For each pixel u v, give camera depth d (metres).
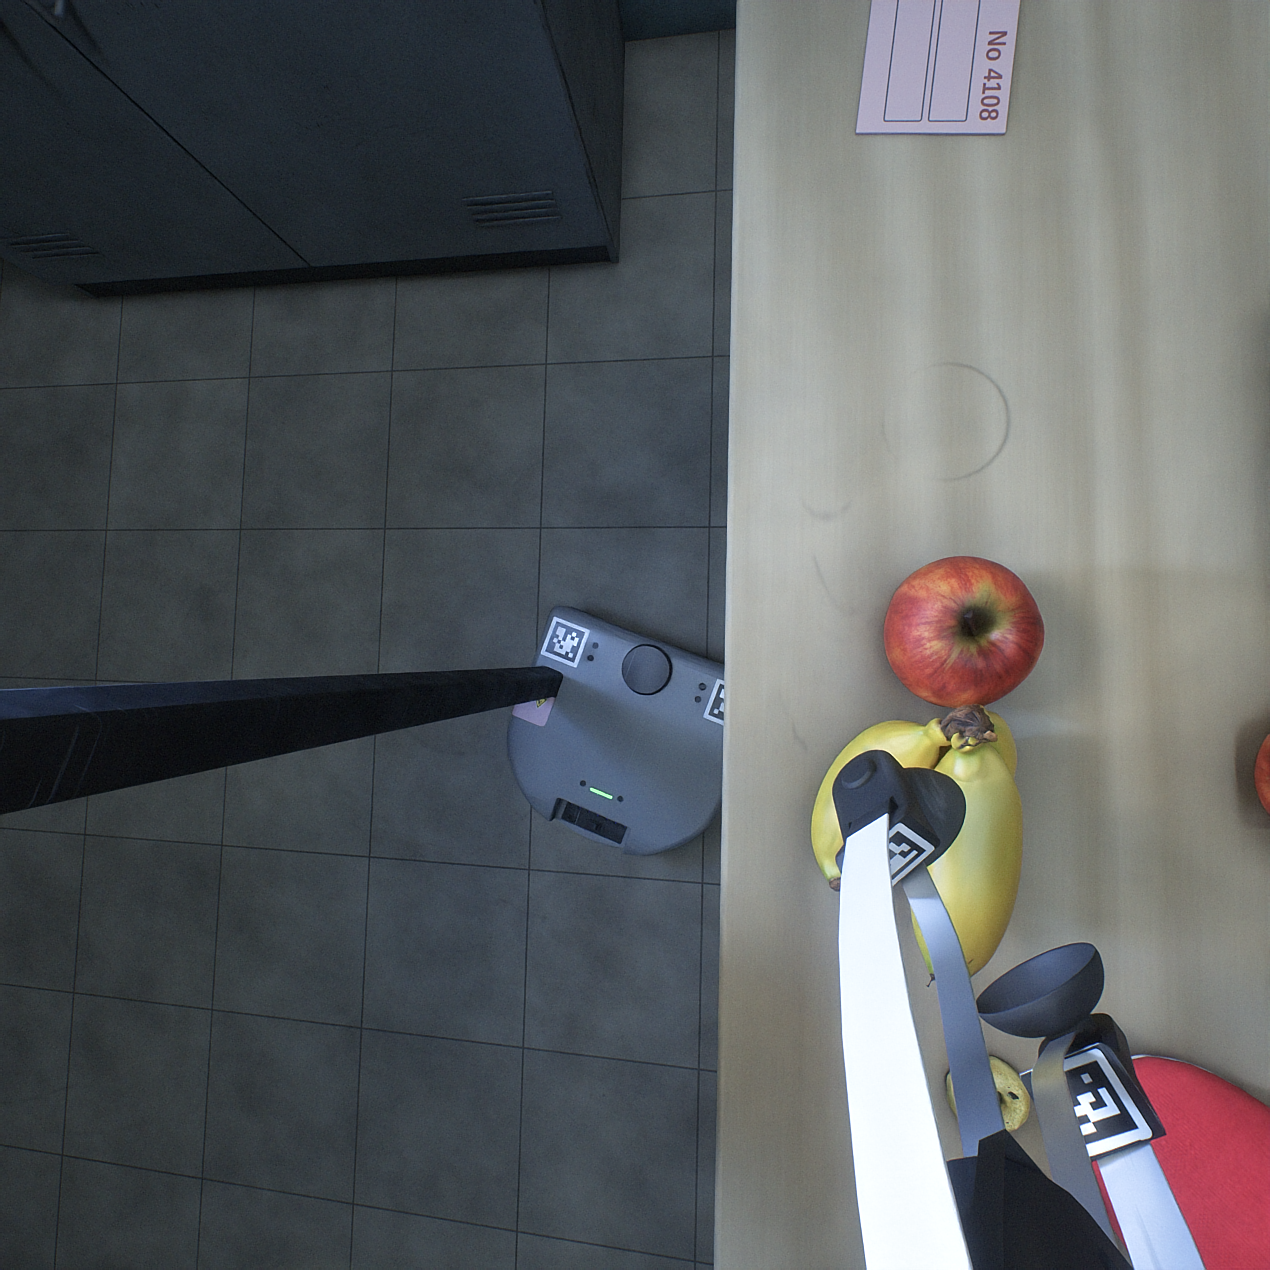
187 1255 1.173
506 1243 1.088
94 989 1.233
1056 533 0.321
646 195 1.156
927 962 0.252
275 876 1.190
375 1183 1.128
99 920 1.240
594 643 0.963
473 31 0.711
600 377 1.150
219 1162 1.174
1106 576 0.316
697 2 1.105
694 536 1.108
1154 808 0.307
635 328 1.145
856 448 0.338
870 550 0.334
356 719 0.448
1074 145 0.330
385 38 0.722
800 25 0.355
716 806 0.920
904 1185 0.081
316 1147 1.148
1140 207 0.323
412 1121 1.124
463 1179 1.105
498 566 1.159
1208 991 0.300
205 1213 1.173
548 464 1.155
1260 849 0.300
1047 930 0.311
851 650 0.332
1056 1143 0.132
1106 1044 0.162
